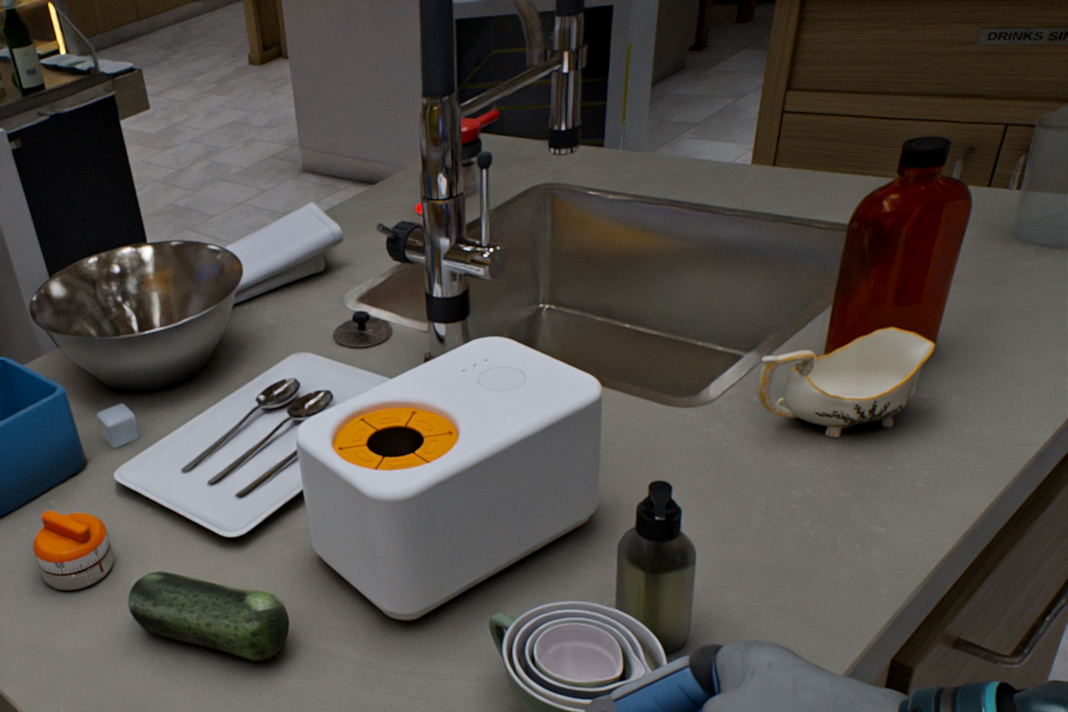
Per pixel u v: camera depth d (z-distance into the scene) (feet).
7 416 3.812
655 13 9.824
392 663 2.623
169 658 2.762
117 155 9.110
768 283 4.488
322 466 2.641
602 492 3.060
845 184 4.514
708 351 4.794
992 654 3.207
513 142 5.655
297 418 3.560
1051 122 6.937
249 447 3.523
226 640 2.642
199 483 3.390
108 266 4.337
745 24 16.594
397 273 4.538
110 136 9.003
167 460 3.537
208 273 4.251
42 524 3.372
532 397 2.699
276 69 19.547
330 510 2.710
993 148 7.196
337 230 4.496
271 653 2.638
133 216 9.428
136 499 3.405
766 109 8.059
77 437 3.539
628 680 2.197
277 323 4.320
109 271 4.341
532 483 2.679
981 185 7.336
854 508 2.854
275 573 2.981
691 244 4.654
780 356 3.039
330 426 2.738
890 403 3.019
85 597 3.029
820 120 7.837
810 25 7.647
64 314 4.193
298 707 2.551
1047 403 3.107
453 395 2.768
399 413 2.790
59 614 2.985
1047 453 3.002
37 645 2.891
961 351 3.380
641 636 2.336
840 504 2.874
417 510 2.488
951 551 2.685
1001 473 2.890
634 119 9.723
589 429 2.708
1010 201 4.143
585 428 2.698
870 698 1.353
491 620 2.455
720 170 4.863
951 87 7.236
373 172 13.624
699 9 15.708
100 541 3.035
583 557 2.842
